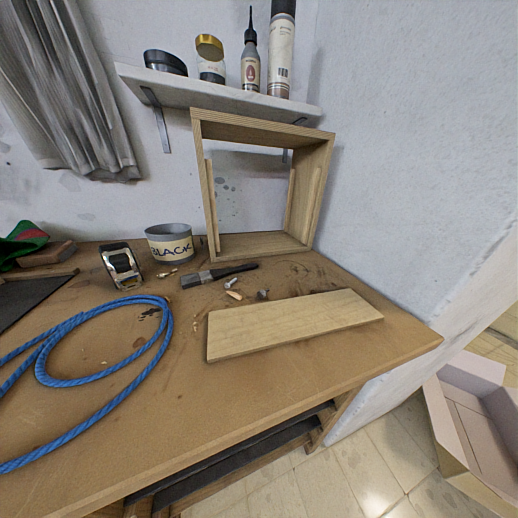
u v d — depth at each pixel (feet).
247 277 1.253
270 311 0.905
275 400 0.567
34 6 0.992
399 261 1.089
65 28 1.057
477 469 2.195
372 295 1.123
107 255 0.962
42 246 1.366
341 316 0.895
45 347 0.673
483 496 1.890
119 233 1.835
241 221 2.239
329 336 0.810
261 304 0.951
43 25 1.034
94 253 1.495
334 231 1.622
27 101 1.137
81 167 1.336
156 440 0.470
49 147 1.266
